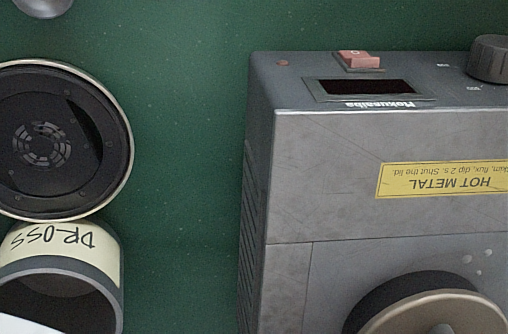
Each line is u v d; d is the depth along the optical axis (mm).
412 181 220
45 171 270
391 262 240
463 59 266
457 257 244
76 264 261
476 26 285
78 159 269
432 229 234
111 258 286
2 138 258
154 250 324
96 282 260
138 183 300
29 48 257
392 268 241
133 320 348
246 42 271
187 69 273
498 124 213
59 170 271
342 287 242
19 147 266
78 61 263
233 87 281
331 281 240
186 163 299
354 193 219
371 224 228
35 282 317
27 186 272
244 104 287
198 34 265
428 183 221
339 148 207
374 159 212
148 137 288
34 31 253
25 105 252
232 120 290
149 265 329
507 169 224
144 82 273
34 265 253
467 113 208
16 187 273
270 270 232
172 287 340
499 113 211
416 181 220
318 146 206
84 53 262
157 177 300
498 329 241
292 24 270
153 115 282
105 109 258
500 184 227
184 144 293
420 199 225
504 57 231
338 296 245
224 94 282
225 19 264
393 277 244
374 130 206
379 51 270
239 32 268
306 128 201
